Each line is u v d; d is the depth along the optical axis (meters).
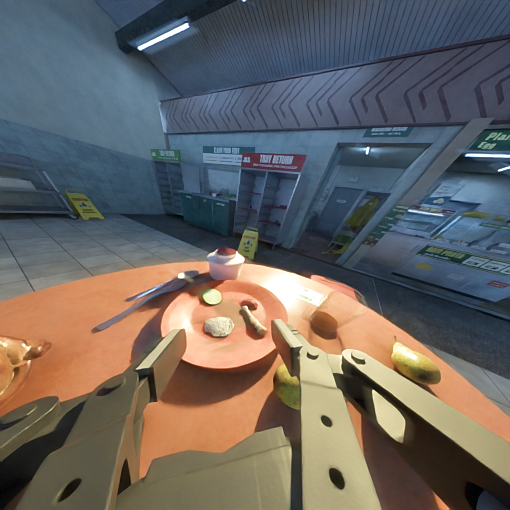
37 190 1.959
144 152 2.934
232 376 0.197
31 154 2.051
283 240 2.789
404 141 1.515
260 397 0.181
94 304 0.264
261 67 1.997
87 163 2.468
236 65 2.065
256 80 2.185
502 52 1.070
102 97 2.228
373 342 0.294
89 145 2.382
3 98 1.730
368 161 3.688
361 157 3.525
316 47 1.641
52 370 0.171
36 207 2.240
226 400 0.173
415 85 1.314
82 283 0.306
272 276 0.480
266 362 0.221
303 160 1.706
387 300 1.681
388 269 2.306
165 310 0.254
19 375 0.142
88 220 2.458
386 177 3.945
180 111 2.617
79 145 2.309
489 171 3.036
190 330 0.241
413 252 2.039
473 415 0.203
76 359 0.184
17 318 0.218
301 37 1.599
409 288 2.124
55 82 1.905
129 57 2.214
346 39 1.515
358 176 4.173
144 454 0.130
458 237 3.821
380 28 1.386
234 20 1.626
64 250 1.487
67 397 0.153
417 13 1.252
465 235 3.740
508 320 1.737
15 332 0.201
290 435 0.155
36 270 1.154
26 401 0.146
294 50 1.722
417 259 2.055
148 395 0.055
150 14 1.692
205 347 0.216
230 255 0.361
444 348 1.132
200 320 0.266
